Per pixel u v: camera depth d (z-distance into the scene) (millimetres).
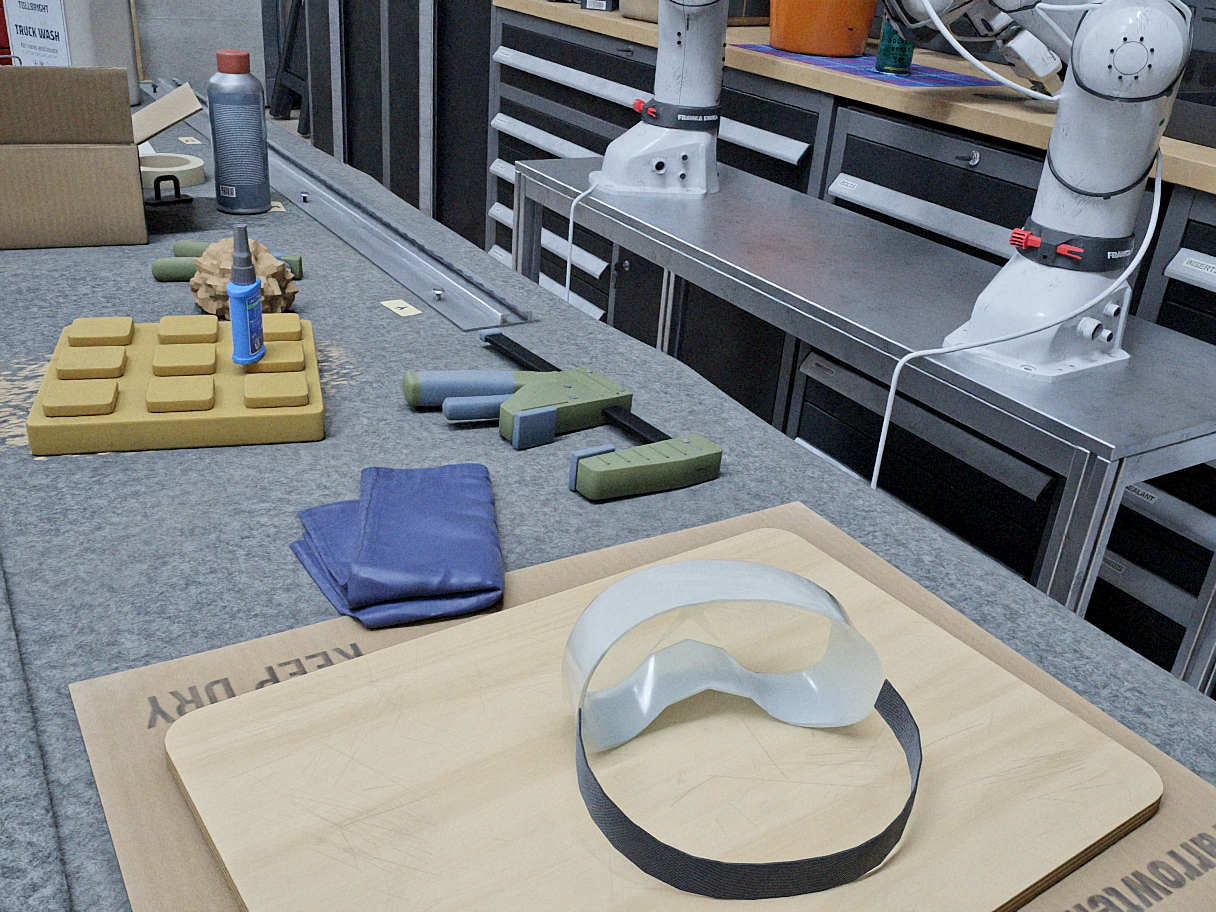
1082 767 577
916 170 1860
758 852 509
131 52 1958
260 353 922
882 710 560
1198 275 1455
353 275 1248
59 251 1245
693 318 2472
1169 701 660
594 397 933
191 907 473
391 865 486
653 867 481
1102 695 661
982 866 511
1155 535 1603
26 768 536
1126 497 1601
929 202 1845
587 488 817
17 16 1899
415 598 670
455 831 506
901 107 1845
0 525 735
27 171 1208
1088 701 655
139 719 574
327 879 476
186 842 505
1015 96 1869
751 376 2333
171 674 608
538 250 2073
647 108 1851
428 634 657
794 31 2153
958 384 1234
